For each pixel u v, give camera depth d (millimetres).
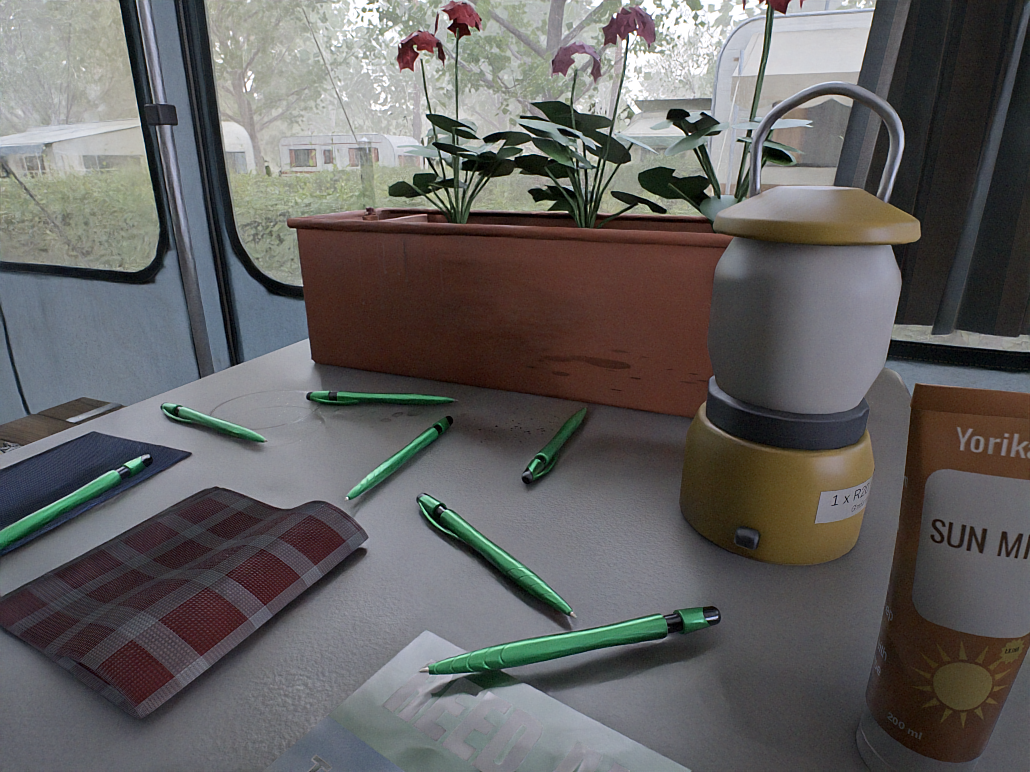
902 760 202
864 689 249
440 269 565
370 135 22196
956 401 174
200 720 236
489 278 548
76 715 237
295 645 275
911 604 191
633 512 380
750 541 317
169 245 1187
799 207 281
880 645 207
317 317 641
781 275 287
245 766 218
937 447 179
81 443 468
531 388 567
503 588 312
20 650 269
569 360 543
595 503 391
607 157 609
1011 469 173
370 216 595
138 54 1066
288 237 3609
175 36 1021
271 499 396
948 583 182
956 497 178
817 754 221
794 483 308
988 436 173
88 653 249
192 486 412
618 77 13928
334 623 288
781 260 288
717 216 318
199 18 992
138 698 235
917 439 181
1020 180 590
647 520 372
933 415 178
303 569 308
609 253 498
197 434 493
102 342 1379
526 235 518
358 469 435
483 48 9861
